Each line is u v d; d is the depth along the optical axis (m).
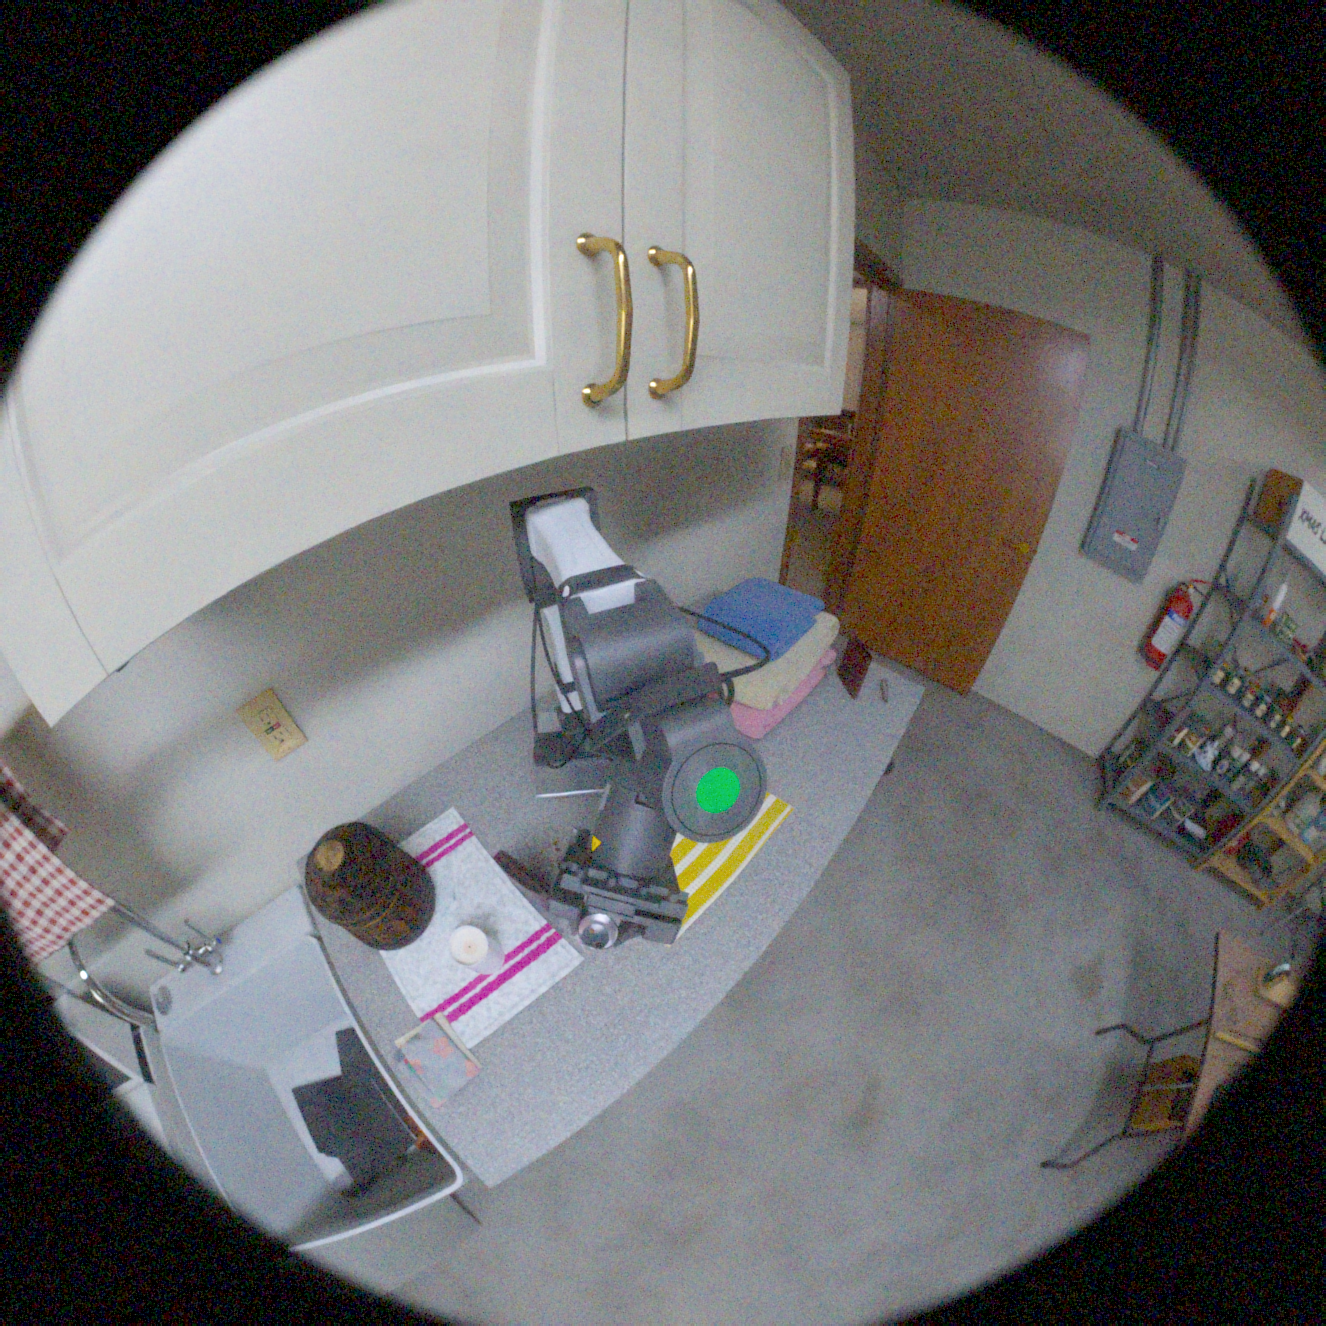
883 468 1.847
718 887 0.545
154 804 0.272
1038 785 1.565
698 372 0.359
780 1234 0.333
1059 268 0.758
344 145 0.060
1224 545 0.726
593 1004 0.409
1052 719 1.795
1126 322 0.675
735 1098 0.762
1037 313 0.973
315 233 0.091
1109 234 0.449
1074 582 1.454
